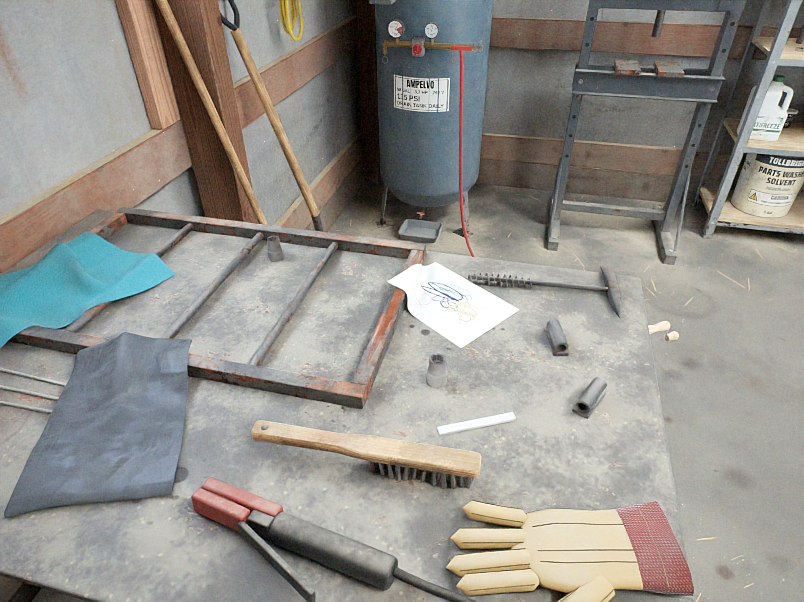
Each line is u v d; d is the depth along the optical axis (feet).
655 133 9.726
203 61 4.768
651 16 8.724
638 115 9.623
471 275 3.332
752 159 8.707
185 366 2.671
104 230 3.796
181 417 2.490
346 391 2.526
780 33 7.317
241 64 6.293
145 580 1.921
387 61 7.464
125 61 4.569
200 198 5.888
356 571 1.858
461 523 2.083
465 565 1.879
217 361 2.696
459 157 7.912
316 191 8.693
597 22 8.845
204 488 2.113
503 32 9.273
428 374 2.632
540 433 2.424
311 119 8.428
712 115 9.330
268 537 1.975
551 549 1.913
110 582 1.917
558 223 9.312
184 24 4.617
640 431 2.428
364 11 9.201
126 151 4.560
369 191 10.746
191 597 1.873
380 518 2.103
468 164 8.616
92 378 2.641
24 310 3.143
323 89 8.715
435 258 3.585
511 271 3.454
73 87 4.103
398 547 2.009
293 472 2.273
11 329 2.901
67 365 2.803
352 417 2.508
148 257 3.495
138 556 1.991
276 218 7.742
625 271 8.418
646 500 2.154
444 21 7.190
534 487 2.205
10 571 1.951
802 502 5.234
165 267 3.490
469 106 8.027
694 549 4.873
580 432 2.426
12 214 3.676
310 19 7.886
